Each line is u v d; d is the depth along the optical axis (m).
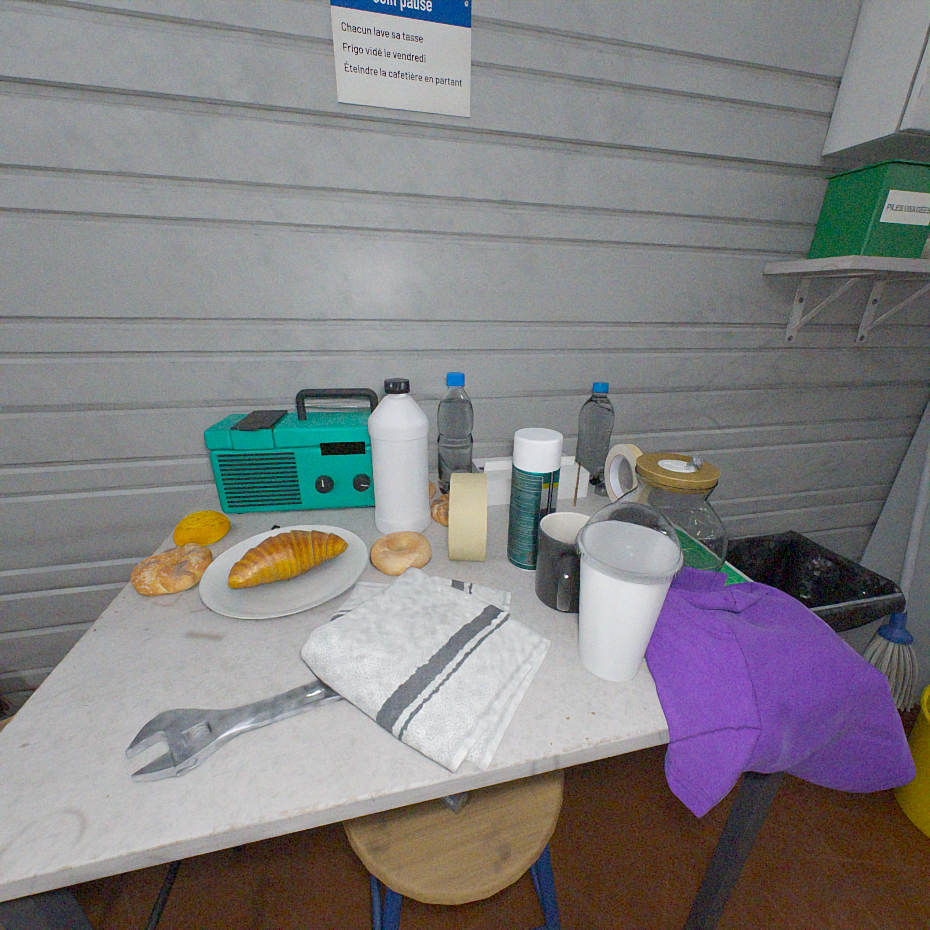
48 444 0.719
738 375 0.985
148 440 0.752
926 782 0.898
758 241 0.875
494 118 0.692
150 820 0.284
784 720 0.372
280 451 0.652
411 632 0.409
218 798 0.297
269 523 0.664
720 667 0.379
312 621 0.463
